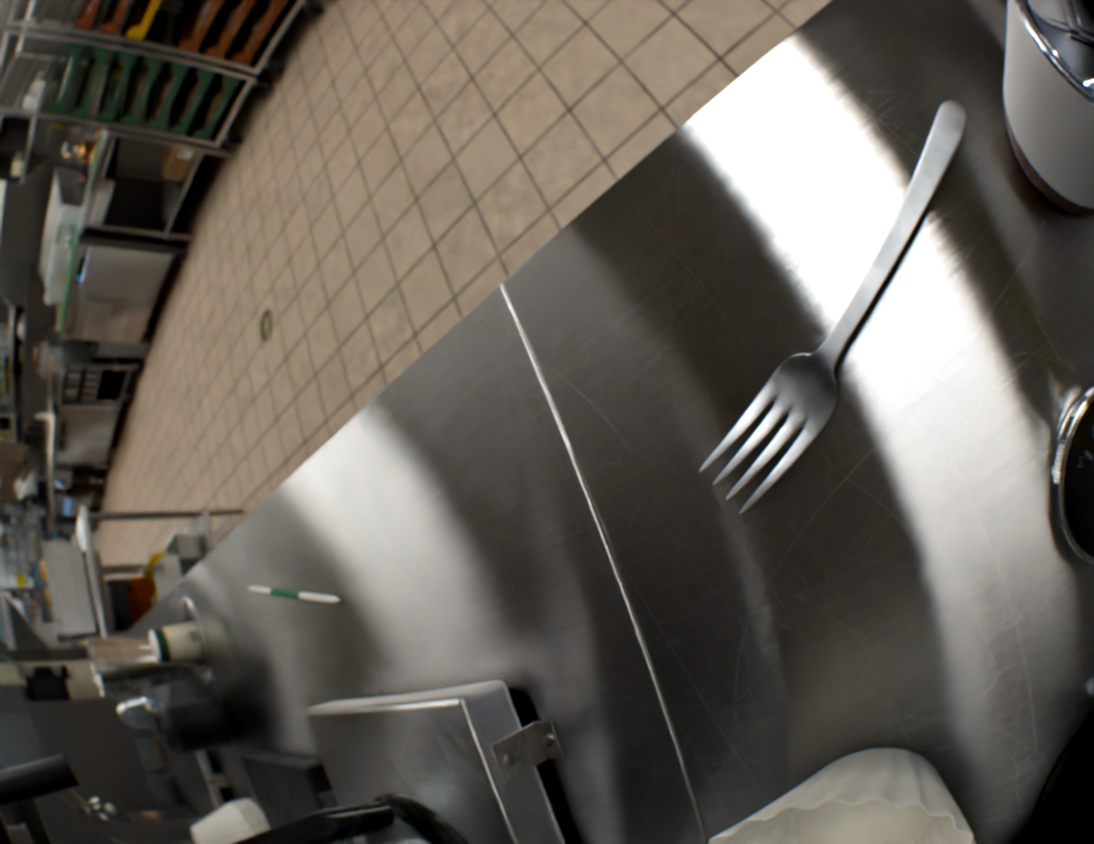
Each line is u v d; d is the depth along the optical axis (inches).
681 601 9.73
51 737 42.48
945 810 3.03
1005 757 3.82
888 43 6.57
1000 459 5.48
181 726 26.76
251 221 117.63
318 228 94.07
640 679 10.14
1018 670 4.33
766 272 8.91
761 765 7.77
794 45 8.08
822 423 7.99
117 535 246.33
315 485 19.67
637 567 10.53
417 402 15.72
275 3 96.47
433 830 11.66
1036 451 4.92
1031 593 4.55
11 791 6.61
